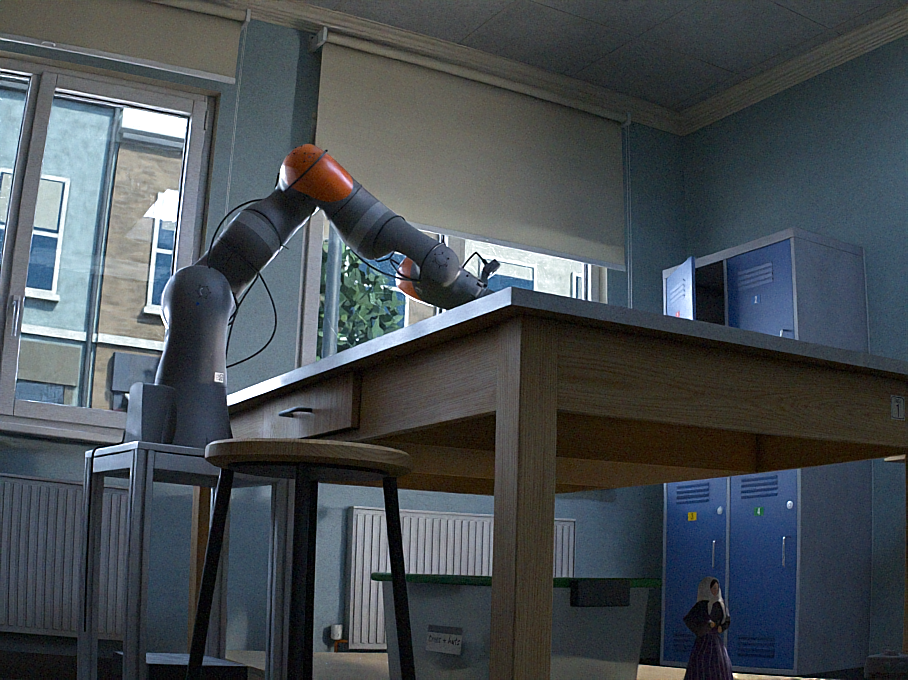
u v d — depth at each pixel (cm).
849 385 208.7
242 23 427.0
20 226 384.1
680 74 500.7
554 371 172.2
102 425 388.3
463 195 465.5
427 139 461.6
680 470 265.7
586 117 507.9
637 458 251.1
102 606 368.1
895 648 390.6
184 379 244.9
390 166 450.2
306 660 177.0
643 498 500.1
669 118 543.3
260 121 436.5
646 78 507.4
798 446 257.7
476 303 173.0
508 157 480.9
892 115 427.7
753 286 429.9
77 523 369.1
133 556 219.1
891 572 399.8
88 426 387.7
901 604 392.3
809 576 388.4
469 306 174.8
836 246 425.4
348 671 261.6
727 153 519.7
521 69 499.8
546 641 163.3
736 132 515.4
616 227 504.3
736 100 512.2
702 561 434.2
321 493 423.3
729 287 442.5
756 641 399.8
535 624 162.9
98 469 244.5
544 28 463.7
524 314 171.4
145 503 222.7
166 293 250.6
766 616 397.6
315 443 153.6
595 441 245.9
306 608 177.7
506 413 171.0
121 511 378.0
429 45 477.8
